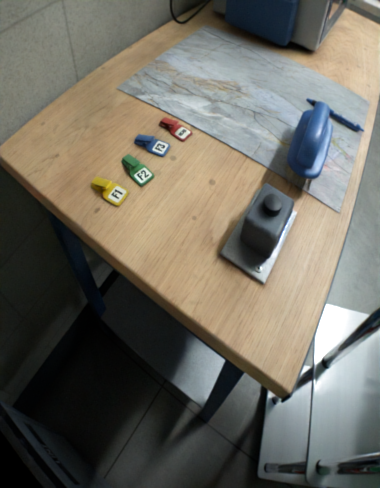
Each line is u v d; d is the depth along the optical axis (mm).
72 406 1068
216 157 492
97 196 446
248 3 671
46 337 959
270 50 704
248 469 976
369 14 3530
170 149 499
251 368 335
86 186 456
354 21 914
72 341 1131
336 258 402
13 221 649
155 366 969
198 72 627
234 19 722
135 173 466
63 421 1037
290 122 549
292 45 736
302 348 339
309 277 387
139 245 405
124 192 446
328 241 416
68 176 466
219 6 776
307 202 451
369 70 709
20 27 458
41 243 768
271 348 340
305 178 448
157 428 1046
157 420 1061
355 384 650
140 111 552
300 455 949
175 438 1030
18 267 721
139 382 1130
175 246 406
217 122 537
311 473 556
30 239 724
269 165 485
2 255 656
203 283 380
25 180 466
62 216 442
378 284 1358
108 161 483
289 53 708
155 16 762
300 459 942
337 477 547
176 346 1005
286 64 670
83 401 1081
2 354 780
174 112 549
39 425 785
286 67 662
